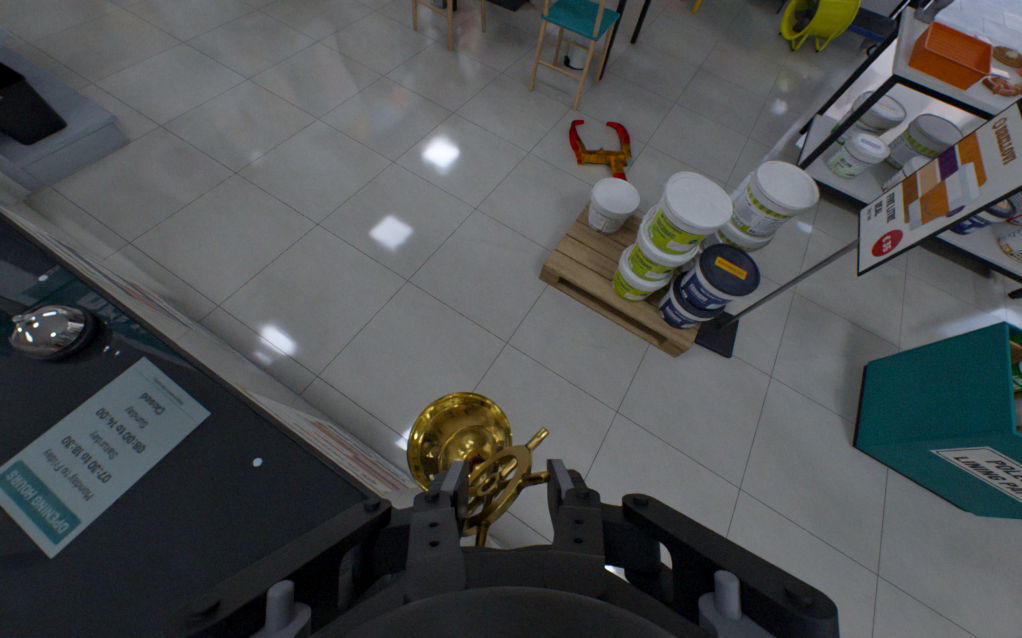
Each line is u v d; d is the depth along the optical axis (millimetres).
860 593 1399
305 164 2042
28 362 514
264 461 492
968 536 1539
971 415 1287
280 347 1570
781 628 70
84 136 1819
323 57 2481
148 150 1963
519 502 1407
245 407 519
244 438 501
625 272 1543
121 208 1787
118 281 1089
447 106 2398
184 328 1085
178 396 515
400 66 2531
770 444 1621
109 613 409
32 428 479
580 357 1706
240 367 1097
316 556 88
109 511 449
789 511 1503
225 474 480
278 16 2632
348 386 1529
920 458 1466
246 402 519
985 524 1570
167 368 531
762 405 1701
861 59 3333
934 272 2216
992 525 1571
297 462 496
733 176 2405
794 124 2751
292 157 2054
